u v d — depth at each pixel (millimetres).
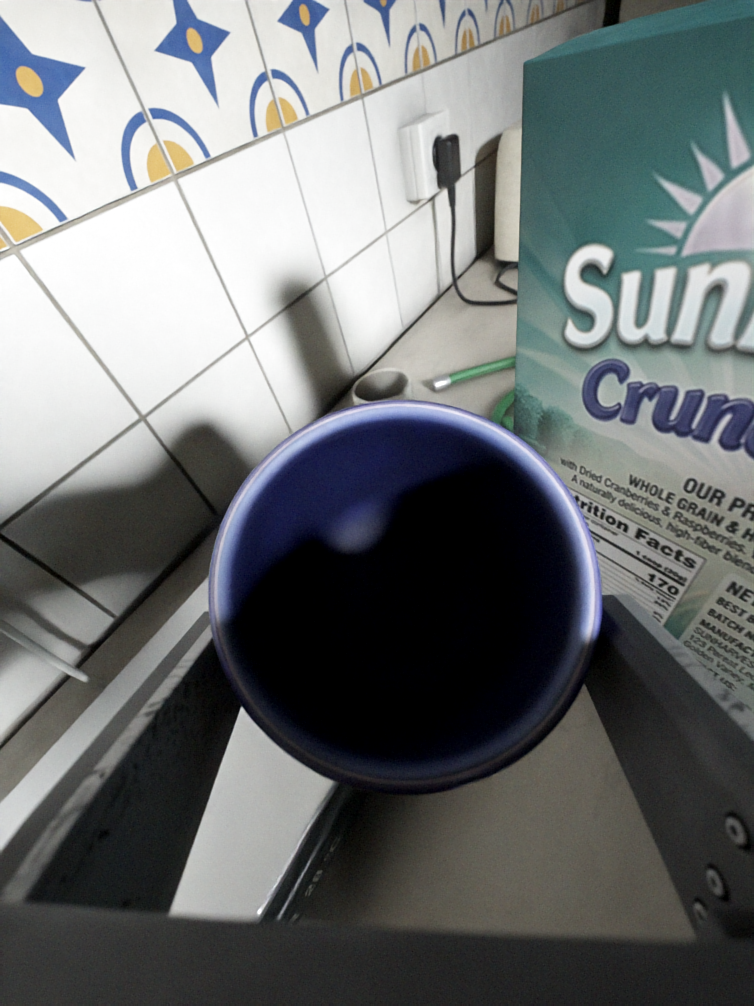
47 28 251
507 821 237
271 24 360
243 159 376
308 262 471
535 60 115
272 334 460
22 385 294
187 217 352
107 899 53
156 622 393
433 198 633
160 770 66
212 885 209
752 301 108
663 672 63
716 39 87
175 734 70
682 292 120
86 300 310
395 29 474
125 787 58
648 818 65
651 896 204
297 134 414
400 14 474
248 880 207
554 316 157
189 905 206
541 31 751
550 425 192
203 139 343
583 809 232
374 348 617
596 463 183
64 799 52
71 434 328
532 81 118
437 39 535
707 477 146
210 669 84
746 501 140
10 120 251
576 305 148
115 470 363
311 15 388
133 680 300
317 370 533
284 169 413
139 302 341
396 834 245
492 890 219
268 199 408
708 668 201
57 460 325
